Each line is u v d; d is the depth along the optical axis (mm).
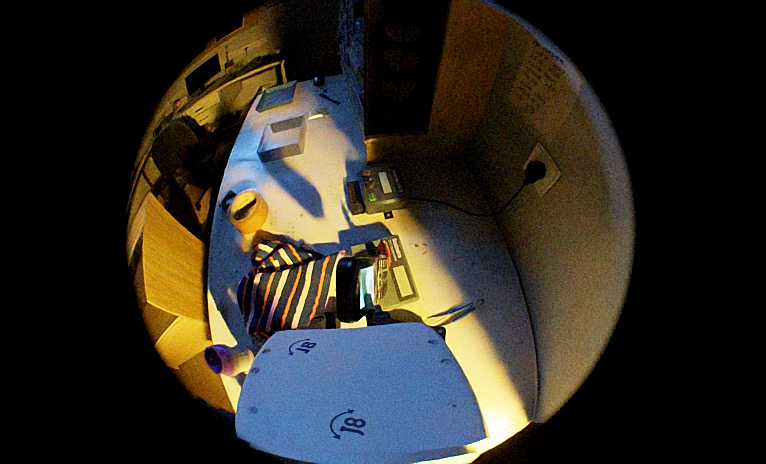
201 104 1013
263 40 1110
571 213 254
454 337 360
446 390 53
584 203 216
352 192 484
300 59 1565
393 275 382
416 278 415
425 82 360
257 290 349
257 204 425
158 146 527
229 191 482
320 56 1611
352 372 66
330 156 559
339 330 110
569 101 169
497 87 347
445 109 420
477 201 508
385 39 256
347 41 440
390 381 61
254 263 389
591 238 206
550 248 323
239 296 342
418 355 78
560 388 190
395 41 262
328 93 746
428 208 491
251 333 328
